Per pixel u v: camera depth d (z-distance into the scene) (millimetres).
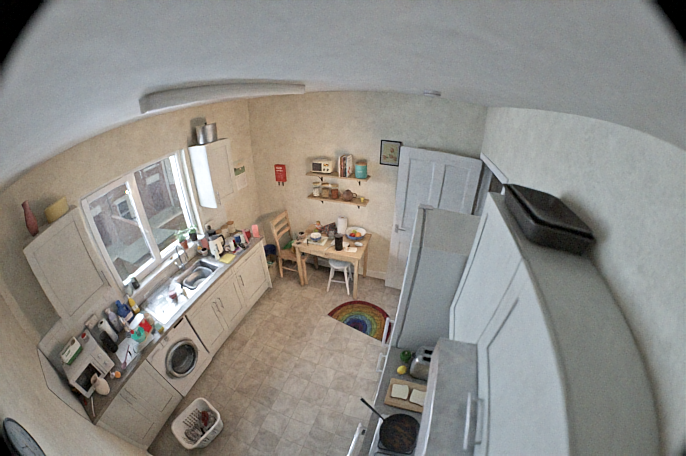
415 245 1235
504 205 812
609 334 291
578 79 223
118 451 754
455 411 539
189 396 1956
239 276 2680
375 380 2339
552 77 290
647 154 235
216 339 2408
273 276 3601
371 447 1091
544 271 479
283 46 383
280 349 2628
